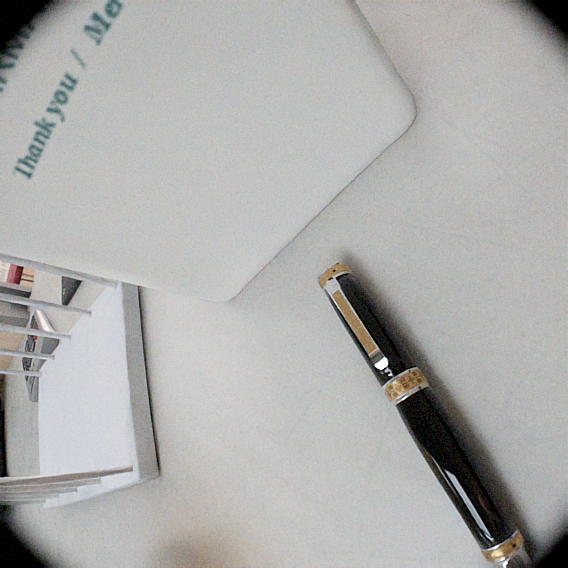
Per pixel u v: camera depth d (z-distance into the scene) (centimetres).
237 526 16.7
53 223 11.8
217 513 17.8
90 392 27.6
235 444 18.0
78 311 29.8
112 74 8.9
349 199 16.7
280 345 17.5
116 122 10.1
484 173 12.7
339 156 15.0
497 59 13.1
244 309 19.8
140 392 23.9
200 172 12.9
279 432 16.3
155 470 21.5
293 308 17.5
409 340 13.3
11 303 57.4
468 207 12.9
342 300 13.4
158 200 13.1
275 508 15.5
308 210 16.9
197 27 8.9
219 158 12.7
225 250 17.0
